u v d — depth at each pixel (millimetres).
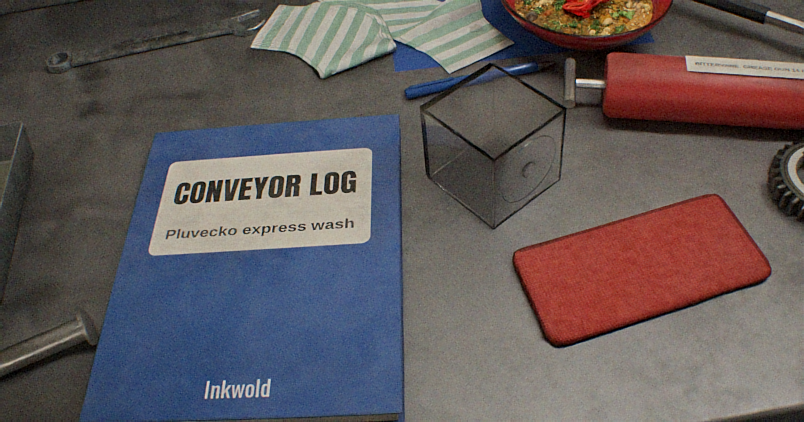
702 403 498
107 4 865
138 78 768
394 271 565
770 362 513
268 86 742
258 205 617
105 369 527
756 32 747
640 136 662
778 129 657
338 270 569
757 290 552
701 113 639
